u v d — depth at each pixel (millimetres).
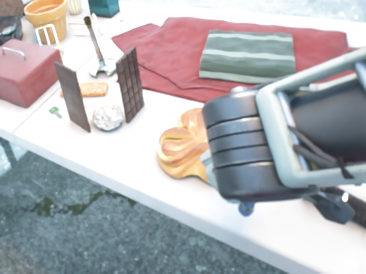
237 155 260
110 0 1188
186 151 572
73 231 1254
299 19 966
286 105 241
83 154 660
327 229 461
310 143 217
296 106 240
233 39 849
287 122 236
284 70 708
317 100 227
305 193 241
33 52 907
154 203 562
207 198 532
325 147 216
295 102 244
